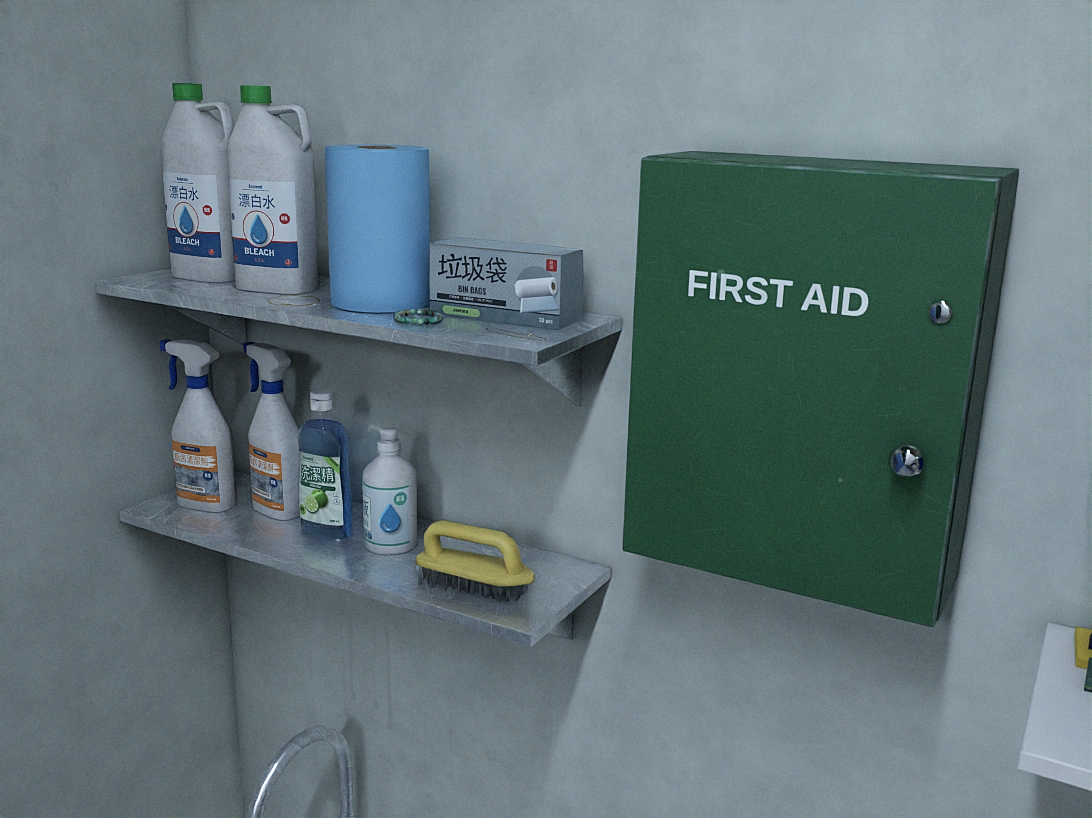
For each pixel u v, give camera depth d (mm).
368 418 1602
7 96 1357
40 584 1520
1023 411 1144
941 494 1057
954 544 1131
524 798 1640
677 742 1474
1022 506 1170
